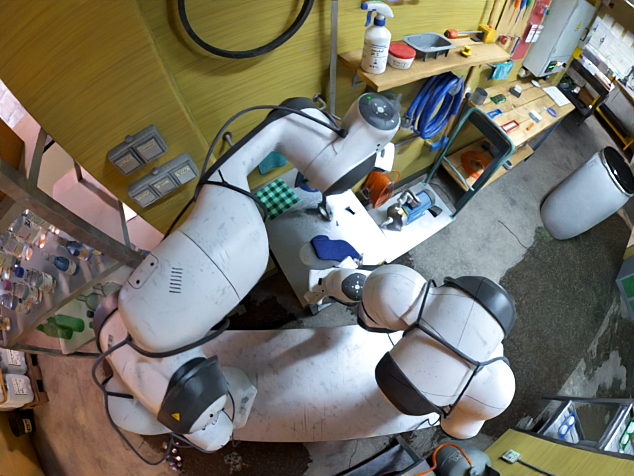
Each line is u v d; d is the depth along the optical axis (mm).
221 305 251
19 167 325
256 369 830
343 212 1080
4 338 510
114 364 241
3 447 751
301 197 1113
